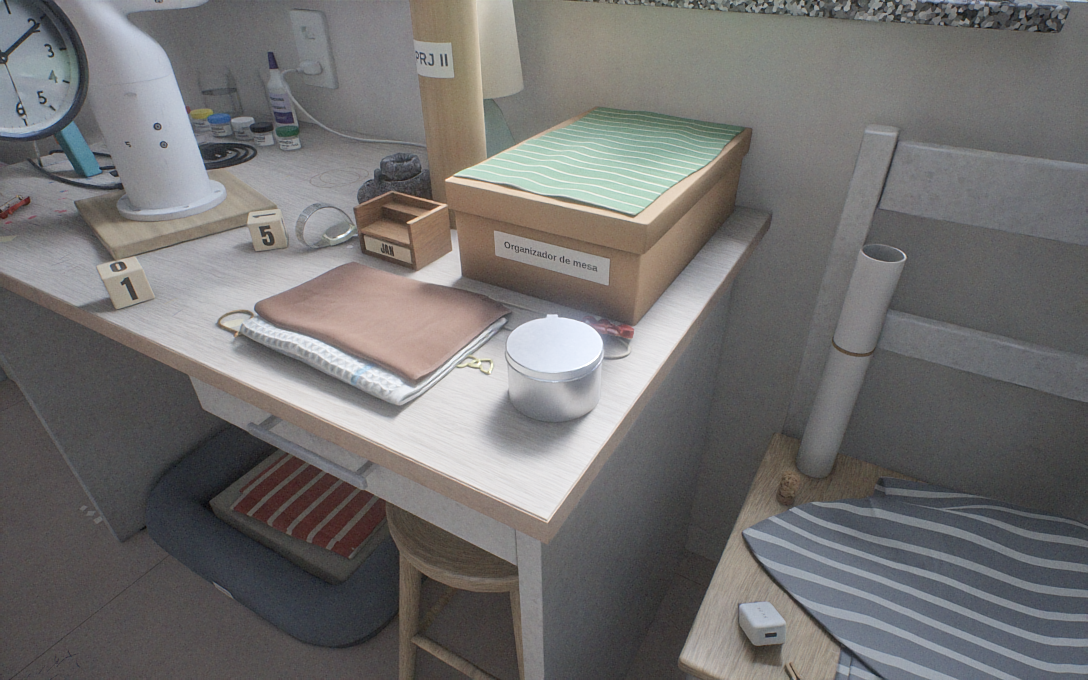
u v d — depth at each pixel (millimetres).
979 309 783
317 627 1041
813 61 737
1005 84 660
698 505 1208
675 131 754
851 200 705
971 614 652
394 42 1017
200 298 650
